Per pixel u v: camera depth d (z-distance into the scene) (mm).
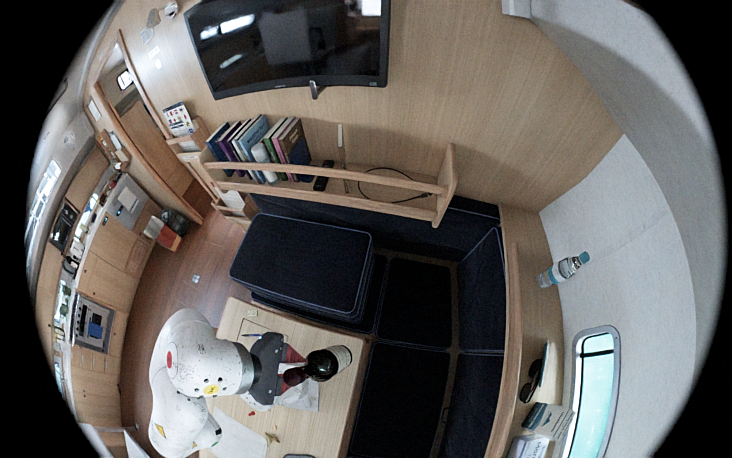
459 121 505
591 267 437
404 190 677
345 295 749
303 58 339
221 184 677
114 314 905
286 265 794
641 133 129
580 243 496
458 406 659
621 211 333
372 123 577
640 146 169
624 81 80
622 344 247
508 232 664
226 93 416
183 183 1969
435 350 929
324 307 729
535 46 249
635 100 84
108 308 862
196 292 1428
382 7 229
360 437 704
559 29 133
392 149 652
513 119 442
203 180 1016
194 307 1359
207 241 1682
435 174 707
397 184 534
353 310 729
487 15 234
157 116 539
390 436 706
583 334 397
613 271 350
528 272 590
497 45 289
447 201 534
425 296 1055
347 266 801
